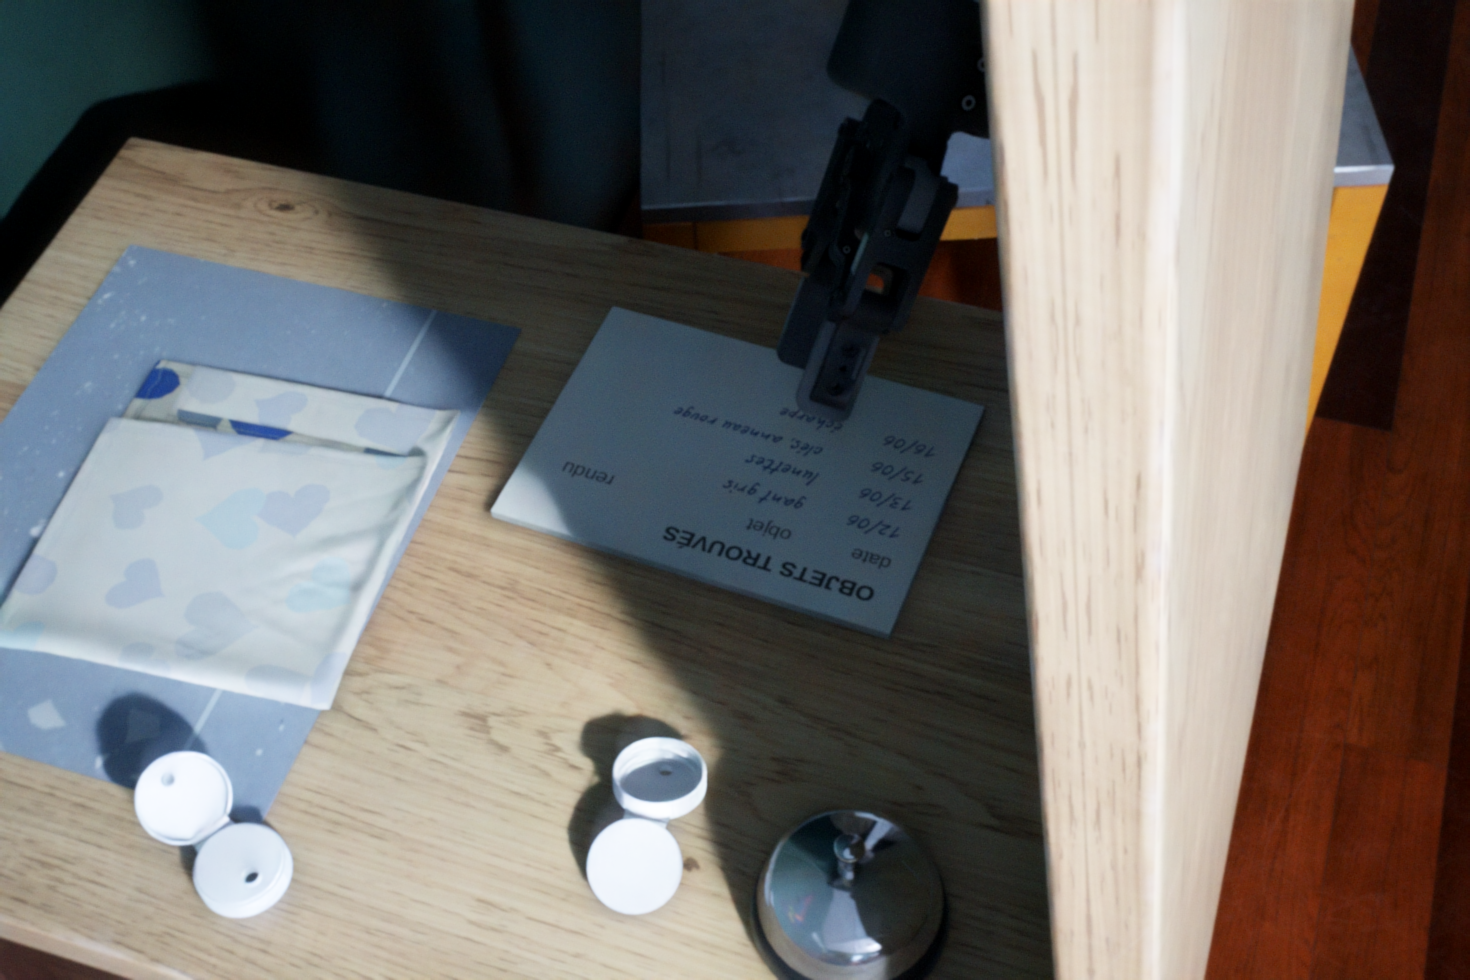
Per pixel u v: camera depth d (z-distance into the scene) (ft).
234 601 2.922
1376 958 5.857
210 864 2.620
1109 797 1.331
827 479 3.004
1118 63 0.812
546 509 2.997
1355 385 7.274
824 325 2.299
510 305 3.303
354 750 2.766
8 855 2.690
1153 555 1.089
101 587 2.952
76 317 3.341
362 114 5.101
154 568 2.969
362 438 3.120
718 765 2.718
